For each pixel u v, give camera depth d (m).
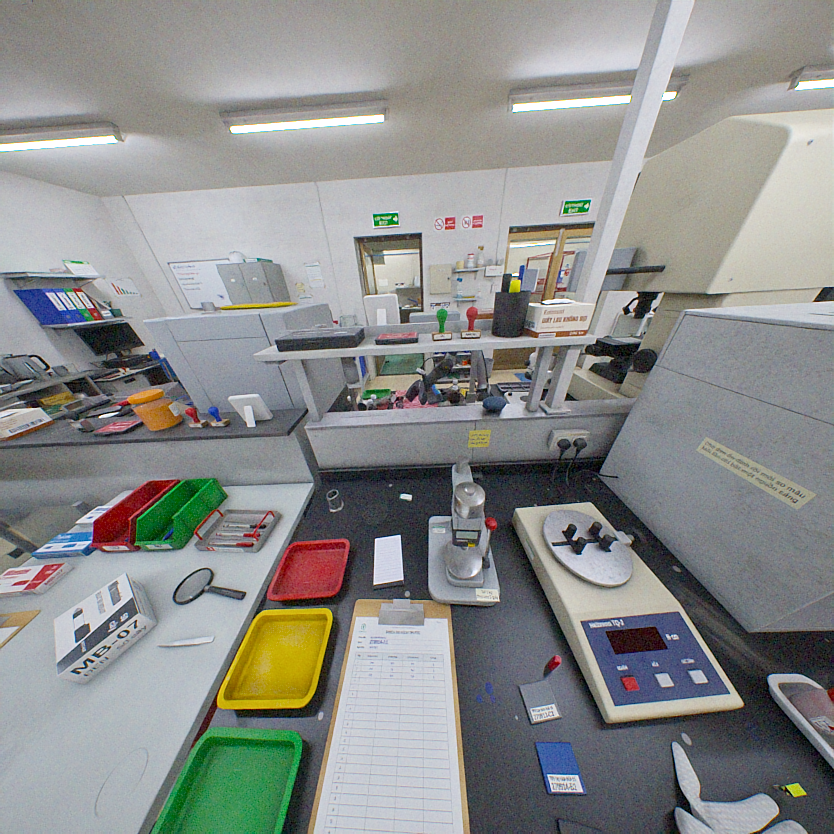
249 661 0.452
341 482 0.861
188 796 0.332
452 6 1.052
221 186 2.653
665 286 0.787
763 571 0.428
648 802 0.314
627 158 0.458
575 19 1.137
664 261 0.786
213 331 0.784
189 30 1.084
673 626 0.418
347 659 0.448
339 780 0.338
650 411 0.624
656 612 0.432
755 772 0.328
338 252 3.033
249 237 2.946
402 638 0.470
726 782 0.323
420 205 2.792
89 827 0.329
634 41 1.264
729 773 0.329
